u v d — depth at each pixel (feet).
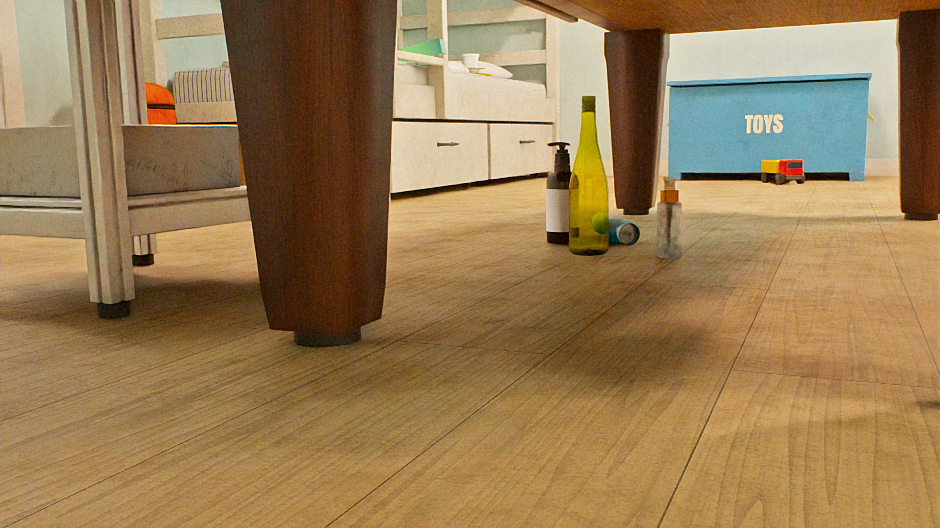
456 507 1.686
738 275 4.359
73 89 3.451
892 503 1.666
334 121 2.763
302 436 2.109
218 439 2.100
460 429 2.137
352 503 1.714
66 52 9.545
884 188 10.601
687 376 2.564
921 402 2.277
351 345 3.034
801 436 2.041
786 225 6.638
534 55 15.223
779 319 3.319
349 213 2.903
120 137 3.531
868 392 2.373
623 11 6.243
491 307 3.663
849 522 1.589
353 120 2.870
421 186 10.464
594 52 14.966
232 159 4.441
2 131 4.032
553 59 15.044
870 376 2.527
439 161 10.905
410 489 1.777
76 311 3.755
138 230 3.646
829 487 1.746
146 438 2.117
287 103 2.819
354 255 2.961
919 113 6.630
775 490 1.737
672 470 1.850
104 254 3.505
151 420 2.254
